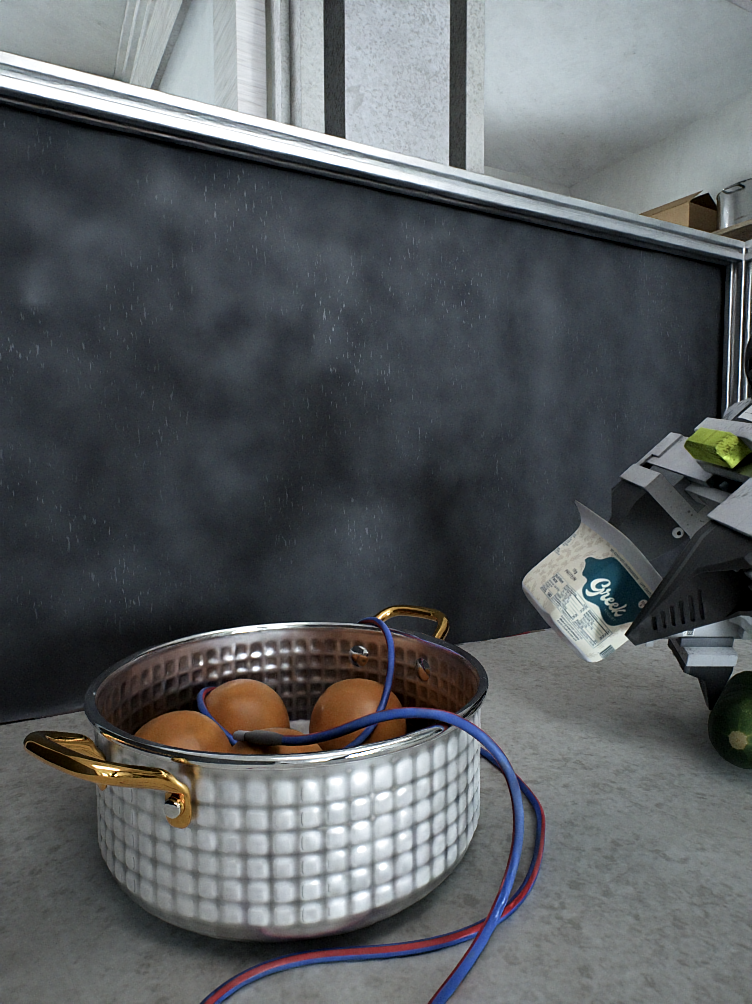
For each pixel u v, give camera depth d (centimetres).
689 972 29.3
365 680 46.7
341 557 72.7
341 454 71.8
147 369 61.5
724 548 25.0
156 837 30.2
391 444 75.1
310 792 28.8
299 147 63.8
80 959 30.2
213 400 65.1
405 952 30.1
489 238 79.6
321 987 28.6
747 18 216.6
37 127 56.0
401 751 30.5
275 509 68.2
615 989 28.4
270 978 29.1
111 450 60.7
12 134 55.1
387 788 30.1
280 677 51.2
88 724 57.0
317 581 71.7
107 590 61.4
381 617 52.6
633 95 262.4
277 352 67.5
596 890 34.9
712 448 28.8
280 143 62.9
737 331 99.7
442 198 74.3
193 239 63.0
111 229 59.4
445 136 83.8
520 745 52.5
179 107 58.3
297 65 75.3
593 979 28.9
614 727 55.9
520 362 83.4
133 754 30.7
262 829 28.8
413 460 76.7
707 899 34.1
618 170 321.5
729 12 213.6
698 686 65.7
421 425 77.0
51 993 28.3
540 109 272.7
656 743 52.7
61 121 57.0
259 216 65.9
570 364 87.1
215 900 29.3
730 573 26.2
